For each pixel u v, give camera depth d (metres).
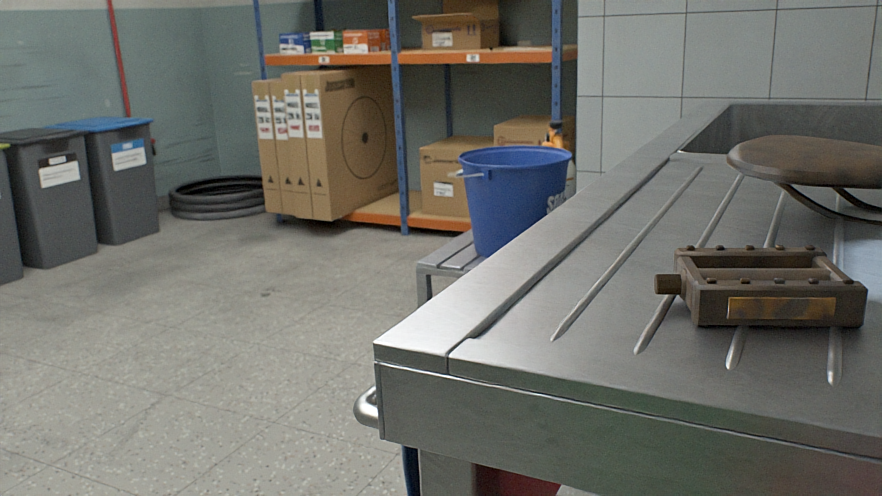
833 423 0.305
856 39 1.249
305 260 3.500
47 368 2.491
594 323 0.424
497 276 0.491
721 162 0.831
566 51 3.294
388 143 4.189
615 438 0.350
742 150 0.626
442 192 3.734
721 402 0.324
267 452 1.951
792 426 0.311
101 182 3.749
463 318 0.425
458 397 0.385
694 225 0.603
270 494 1.777
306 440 1.999
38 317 2.939
